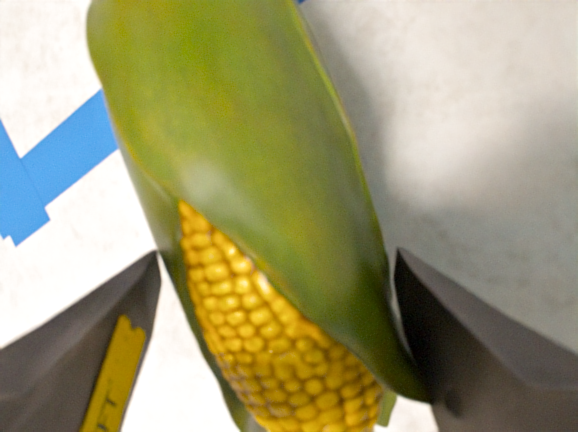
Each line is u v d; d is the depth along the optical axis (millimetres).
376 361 103
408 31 143
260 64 105
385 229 149
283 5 112
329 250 105
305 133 107
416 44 142
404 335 119
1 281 208
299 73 110
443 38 139
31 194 198
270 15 110
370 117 148
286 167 103
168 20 103
